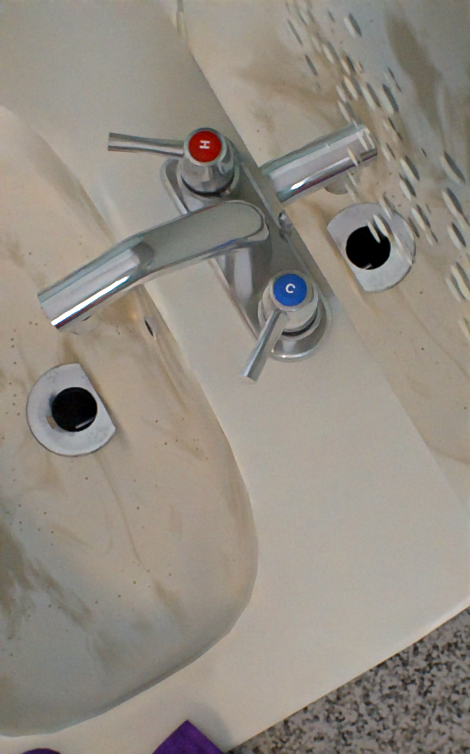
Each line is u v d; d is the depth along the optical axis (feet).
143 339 3.735
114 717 3.210
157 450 3.751
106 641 3.638
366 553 3.271
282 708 3.209
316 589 3.257
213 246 3.089
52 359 3.826
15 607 3.672
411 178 1.520
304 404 3.339
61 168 3.531
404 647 3.247
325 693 3.230
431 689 3.262
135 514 3.729
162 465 3.743
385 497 3.295
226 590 3.608
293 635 3.238
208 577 3.658
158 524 3.716
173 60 3.508
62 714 3.461
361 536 3.279
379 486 3.300
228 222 3.098
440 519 3.284
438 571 3.261
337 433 3.325
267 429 3.329
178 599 3.655
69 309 3.026
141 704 3.215
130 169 3.456
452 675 3.268
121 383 3.787
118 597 3.672
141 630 3.637
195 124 3.476
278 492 3.300
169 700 3.213
